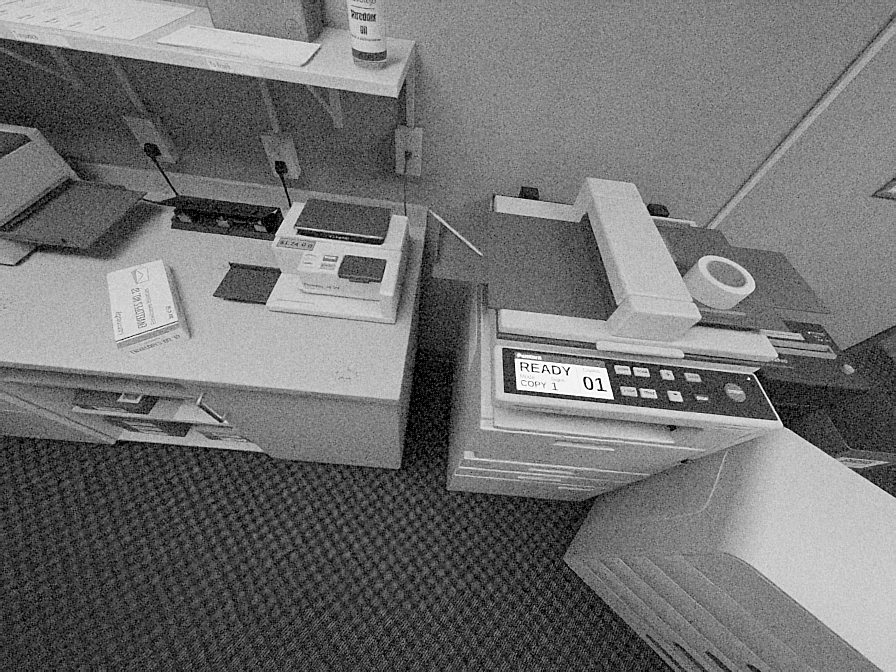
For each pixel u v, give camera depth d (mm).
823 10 651
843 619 582
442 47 730
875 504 709
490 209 968
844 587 611
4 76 830
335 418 921
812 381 1117
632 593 1045
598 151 888
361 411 866
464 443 970
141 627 1098
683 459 848
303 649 1107
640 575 940
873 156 859
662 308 591
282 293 827
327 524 1319
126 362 713
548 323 652
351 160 948
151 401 1154
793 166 890
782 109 787
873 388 1397
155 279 794
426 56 744
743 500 703
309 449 1202
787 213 1001
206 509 1306
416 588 1232
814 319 1379
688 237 821
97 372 705
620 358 702
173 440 1332
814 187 933
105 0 650
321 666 1089
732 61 721
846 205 970
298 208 874
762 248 1109
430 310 1482
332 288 806
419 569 1266
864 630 576
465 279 695
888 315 1334
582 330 651
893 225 1014
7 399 965
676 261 758
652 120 821
